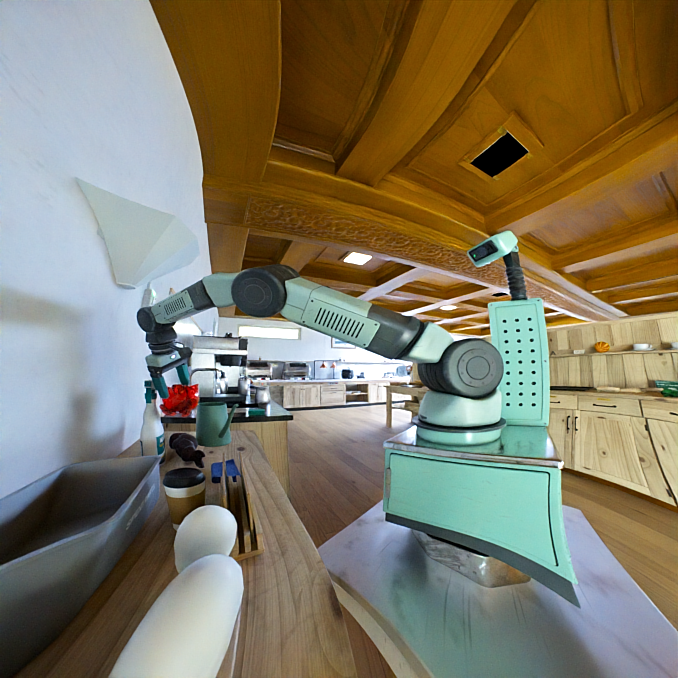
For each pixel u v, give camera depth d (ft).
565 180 4.824
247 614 0.666
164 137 2.204
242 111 2.893
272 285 1.220
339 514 4.672
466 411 1.145
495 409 1.167
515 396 1.449
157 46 2.250
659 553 3.519
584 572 0.981
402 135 3.606
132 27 1.937
